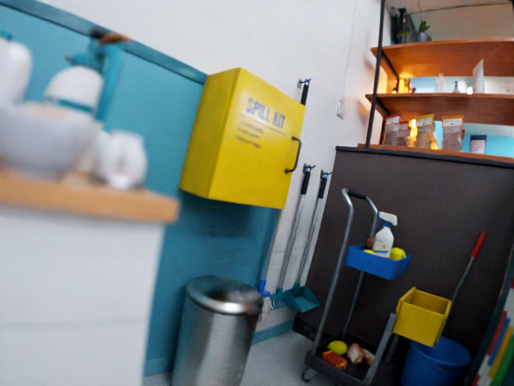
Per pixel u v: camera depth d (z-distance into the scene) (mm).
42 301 262
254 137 858
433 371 716
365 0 1724
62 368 277
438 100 1386
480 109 1286
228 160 798
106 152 341
